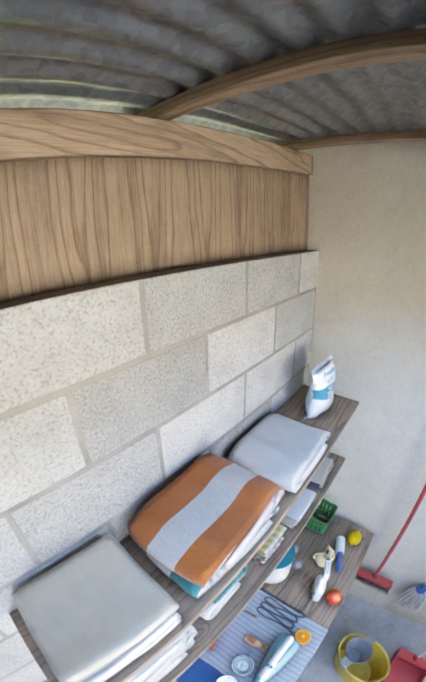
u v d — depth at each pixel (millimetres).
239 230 930
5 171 415
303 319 1325
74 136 467
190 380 807
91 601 477
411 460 1249
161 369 715
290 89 552
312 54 341
